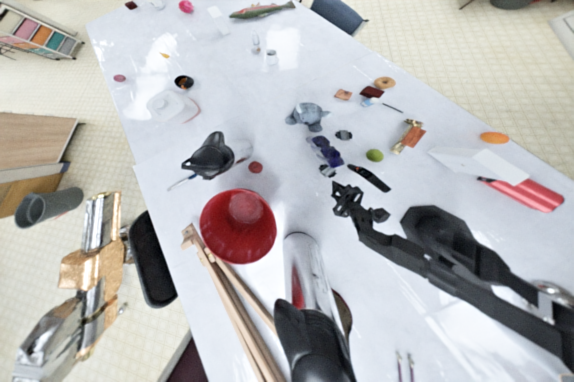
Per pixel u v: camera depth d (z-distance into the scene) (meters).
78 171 1.743
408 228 0.578
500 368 0.451
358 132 0.725
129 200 1.530
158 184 0.809
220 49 1.044
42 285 1.409
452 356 0.471
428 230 0.534
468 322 0.488
